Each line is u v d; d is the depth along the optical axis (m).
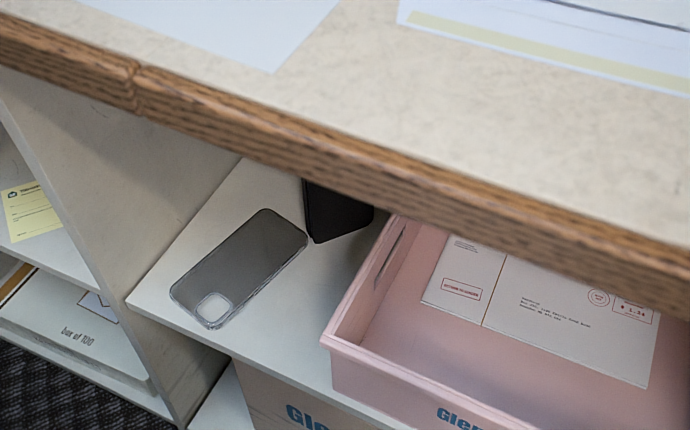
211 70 0.366
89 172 0.632
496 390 0.675
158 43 0.380
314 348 0.711
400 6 0.400
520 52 0.372
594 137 0.331
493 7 0.398
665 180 0.313
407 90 0.354
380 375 0.601
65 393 1.182
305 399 0.820
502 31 0.384
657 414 0.661
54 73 0.394
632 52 0.370
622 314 0.722
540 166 0.319
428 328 0.719
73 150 0.603
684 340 0.710
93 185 0.644
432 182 0.314
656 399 0.670
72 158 0.605
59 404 1.170
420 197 0.322
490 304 0.730
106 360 1.043
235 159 0.885
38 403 1.172
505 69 0.364
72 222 0.636
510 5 0.399
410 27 0.388
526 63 0.367
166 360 0.908
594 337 0.705
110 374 1.070
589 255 0.298
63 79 0.395
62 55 0.378
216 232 0.810
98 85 0.382
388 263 0.708
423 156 0.325
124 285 0.751
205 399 1.081
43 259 0.787
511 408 0.664
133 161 0.686
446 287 0.744
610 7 0.388
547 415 0.660
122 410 1.161
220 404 1.060
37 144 0.563
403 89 0.355
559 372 0.688
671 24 0.377
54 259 0.787
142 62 0.375
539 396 0.672
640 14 0.384
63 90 0.568
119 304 0.756
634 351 0.695
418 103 0.348
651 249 0.288
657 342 0.709
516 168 0.318
